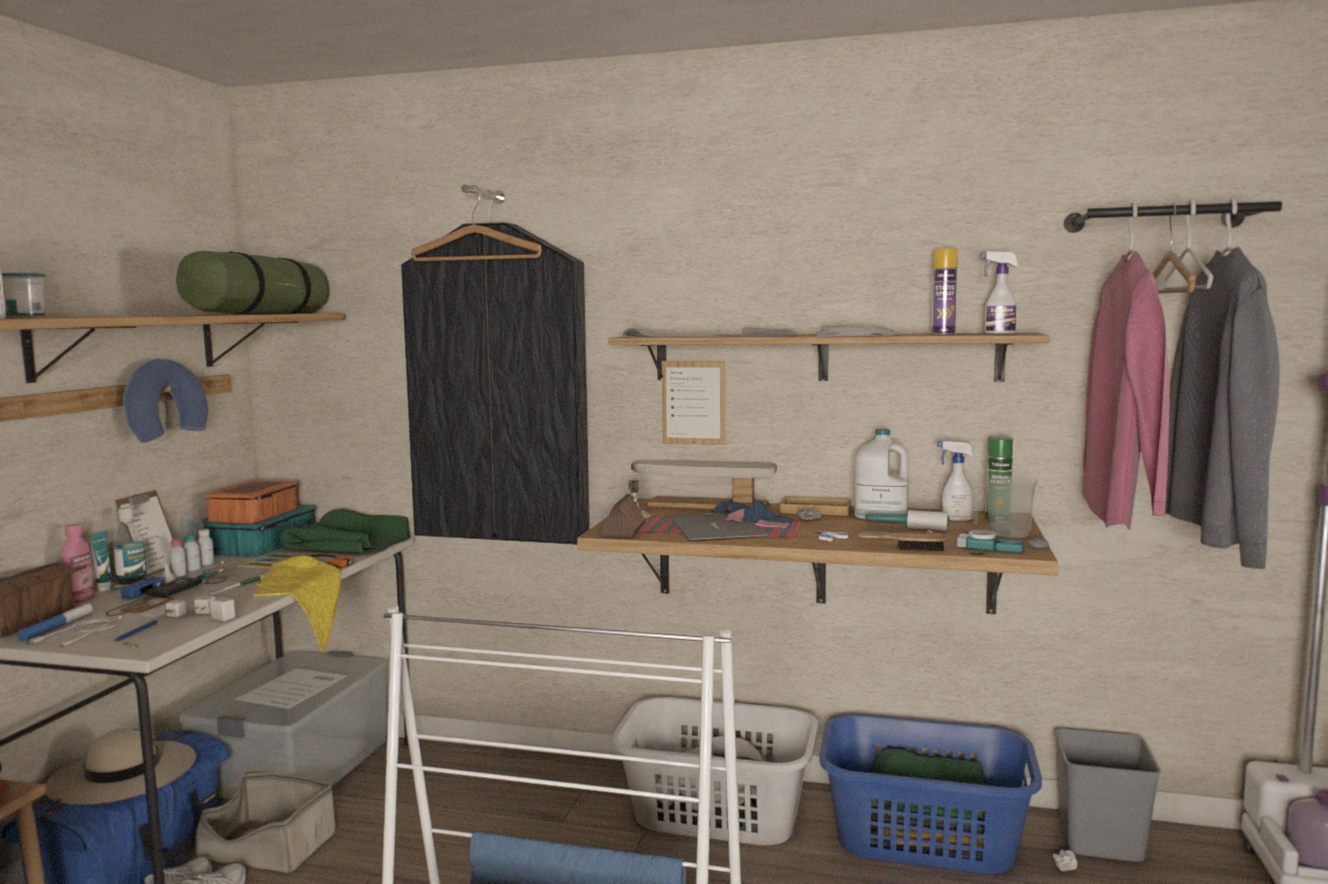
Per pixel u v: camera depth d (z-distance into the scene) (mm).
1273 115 2502
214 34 2630
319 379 3315
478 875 1753
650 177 2930
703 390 2973
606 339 3037
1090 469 2545
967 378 2781
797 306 2874
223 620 2410
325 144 3185
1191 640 2730
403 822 2856
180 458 3070
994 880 2531
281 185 3247
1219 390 2193
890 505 2694
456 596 3301
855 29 2662
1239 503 2123
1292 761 2709
